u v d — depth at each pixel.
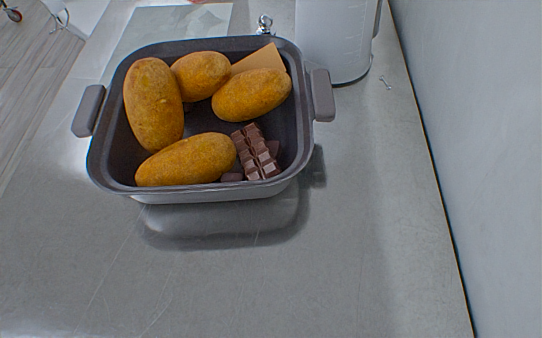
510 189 0.304
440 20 0.457
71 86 0.601
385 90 0.556
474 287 0.366
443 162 0.453
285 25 0.669
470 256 0.376
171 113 0.459
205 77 0.449
